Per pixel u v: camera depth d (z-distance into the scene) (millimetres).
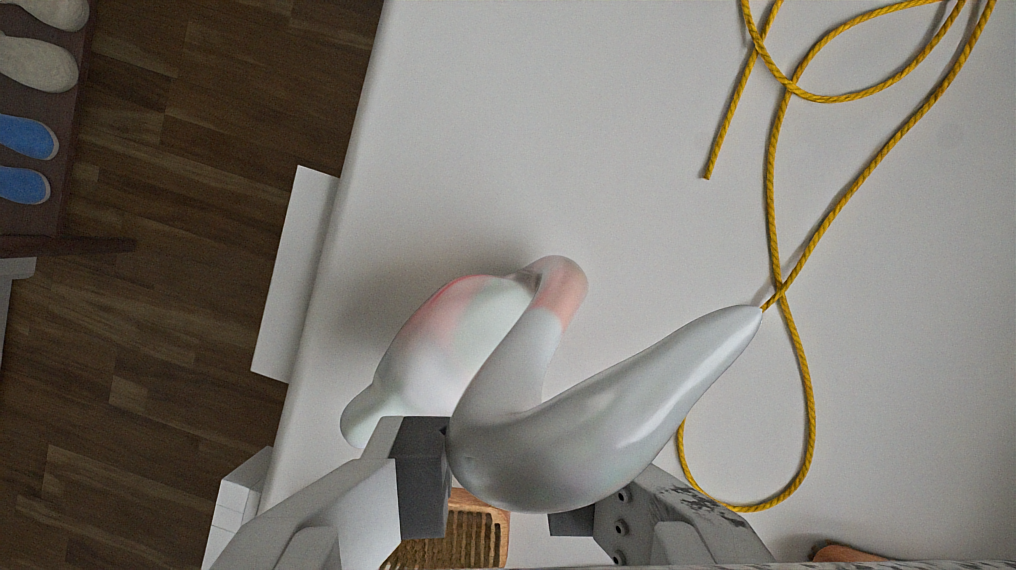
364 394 221
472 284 223
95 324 1245
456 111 259
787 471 273
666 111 250
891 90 239
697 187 254
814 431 265
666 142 252
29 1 875
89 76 1147
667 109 250
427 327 206
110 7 1118
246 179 1153
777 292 253
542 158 259
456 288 220
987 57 234
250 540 57
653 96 249
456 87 257
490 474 57
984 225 245
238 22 1098
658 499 66
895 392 262
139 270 1212
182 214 1180
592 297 268
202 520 1308
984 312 251
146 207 1185
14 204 999
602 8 245
